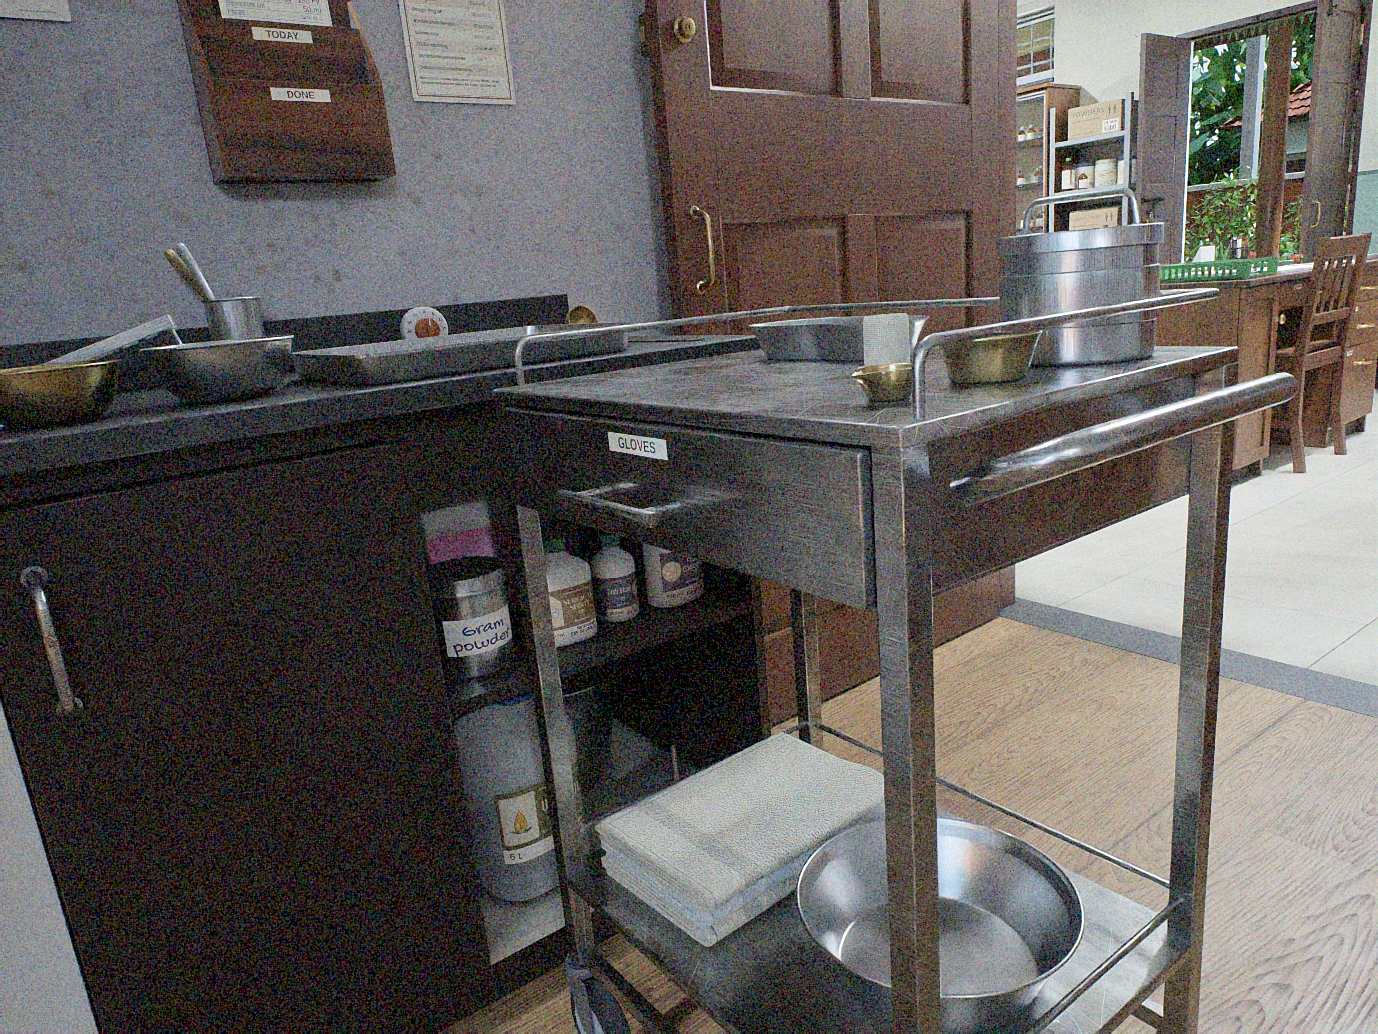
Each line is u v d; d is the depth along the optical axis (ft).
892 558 1.864
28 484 2.781
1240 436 11.371
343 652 3.358
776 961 3.063
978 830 3.264
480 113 5.106
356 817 3.482
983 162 7.058
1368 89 17.046
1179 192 19.943
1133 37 20.081
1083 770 5.649
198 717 3.100
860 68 6.115
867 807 3.530
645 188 5.797
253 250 4.542
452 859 3.751
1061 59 21.429
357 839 3.498
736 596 4.683
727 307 5.713
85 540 2.833
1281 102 23.224
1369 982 3.895
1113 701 6.462
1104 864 4.780
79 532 2.820
